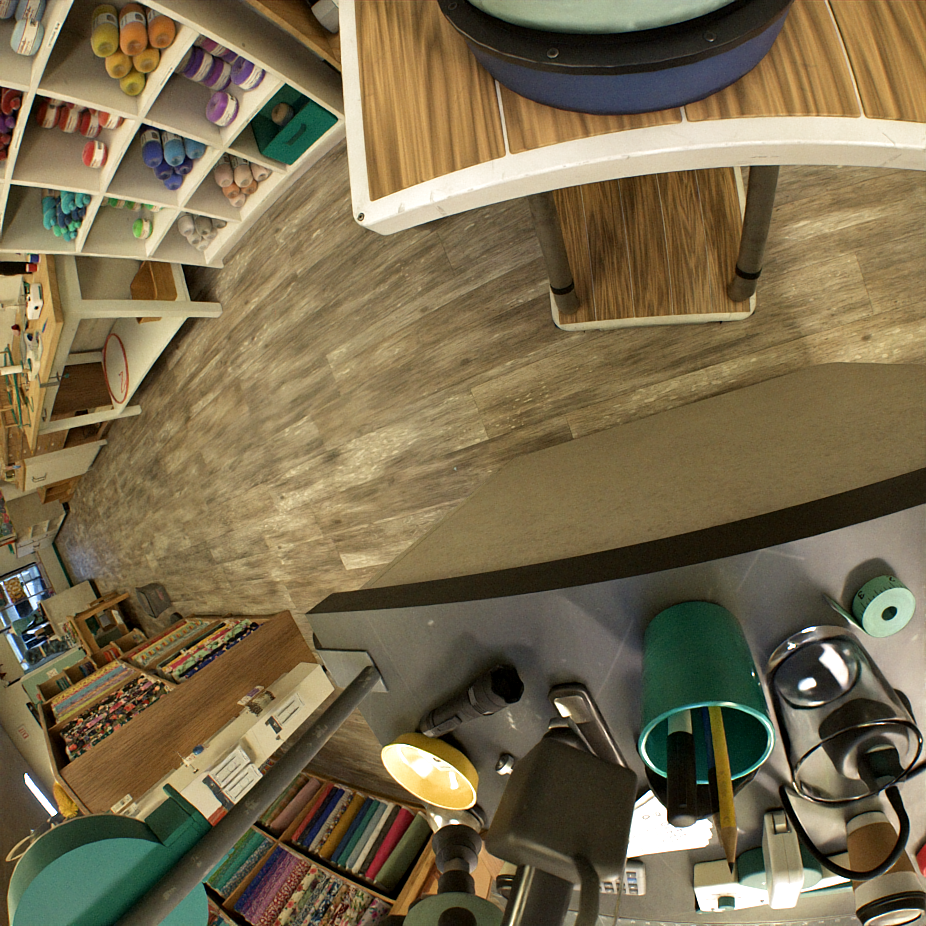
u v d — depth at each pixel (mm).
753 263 601
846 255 671
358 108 179
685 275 769
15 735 4226
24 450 1921
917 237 558
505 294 1093
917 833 176
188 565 2525
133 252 1138
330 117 986
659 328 948
